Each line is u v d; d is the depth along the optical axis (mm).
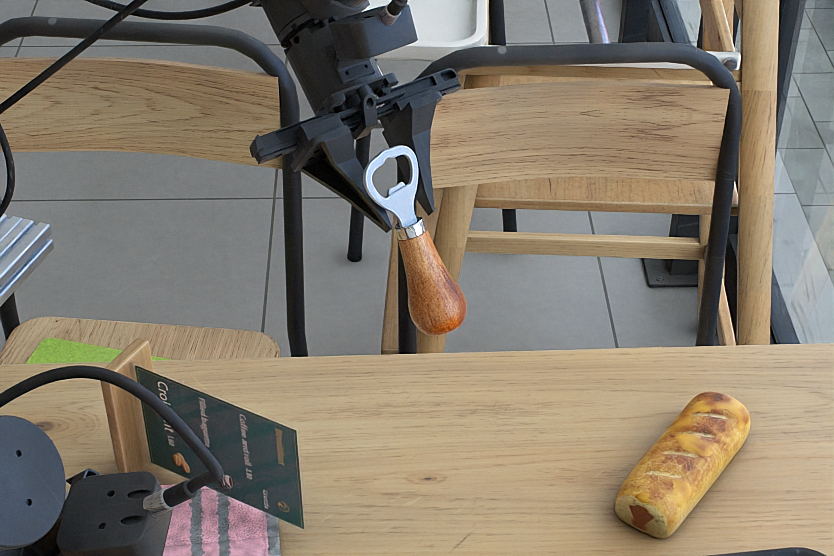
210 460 686
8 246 1353
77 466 1170
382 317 2474
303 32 1020
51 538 727
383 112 1044
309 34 1018
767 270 1800
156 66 1586
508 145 1590
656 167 1615
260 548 1097
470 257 2609
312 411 1222
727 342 2115
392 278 2047
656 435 1202
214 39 1547
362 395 1238
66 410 1221
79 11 3339
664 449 1138
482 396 1238
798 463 1177
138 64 1588
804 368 1269
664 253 2321
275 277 2560
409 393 1241
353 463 1174
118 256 2605
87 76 1601
